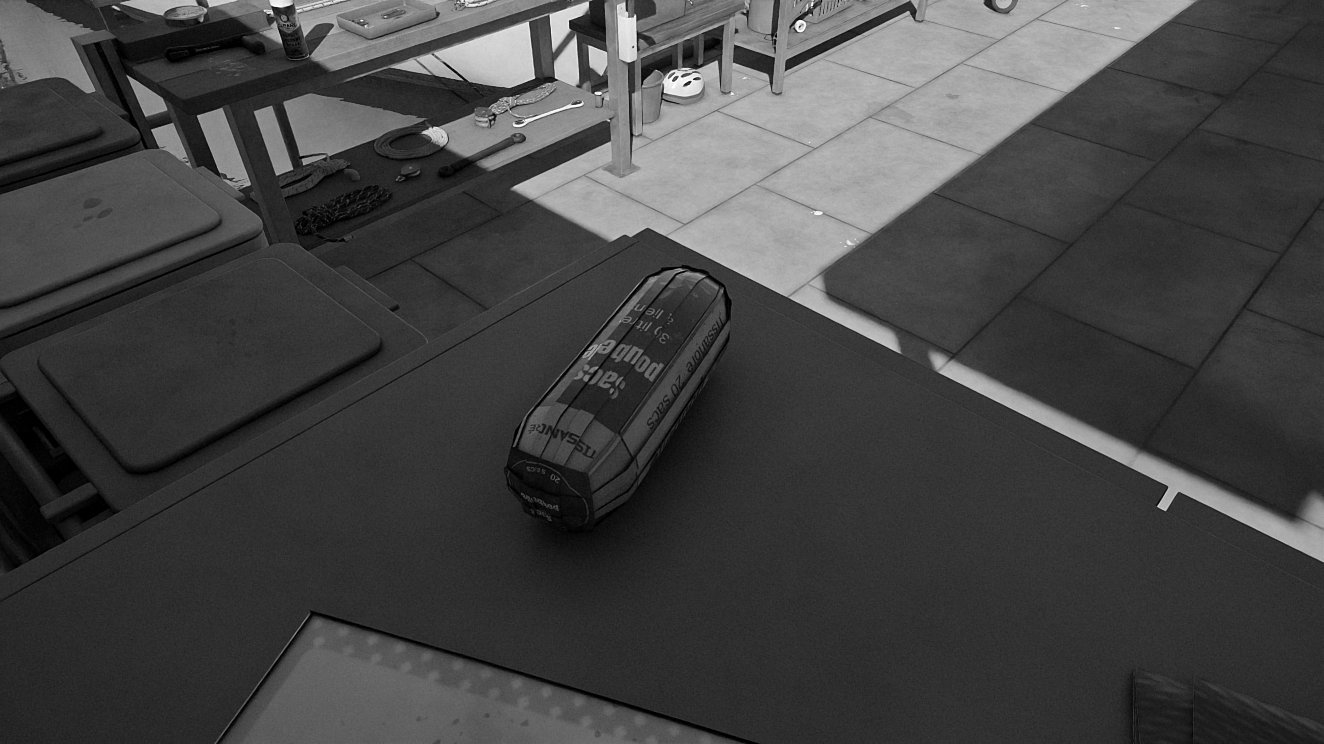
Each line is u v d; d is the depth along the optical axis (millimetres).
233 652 340
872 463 416
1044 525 388
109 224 1636
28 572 369
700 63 4614
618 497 365
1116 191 3607
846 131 4040
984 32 4990
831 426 435
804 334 491
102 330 1395
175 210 1676
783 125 4089
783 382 460
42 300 1478
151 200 1704
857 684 329
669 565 370
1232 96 4300
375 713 202
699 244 3306
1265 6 5251
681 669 334
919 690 328
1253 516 2306
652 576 366
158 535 383
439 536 382
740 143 3949
